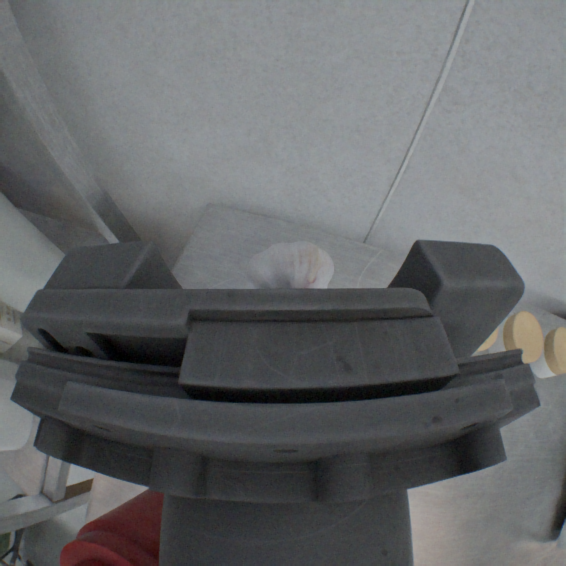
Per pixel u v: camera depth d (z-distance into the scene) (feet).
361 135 0.649
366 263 0.934
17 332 0.943
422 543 0.526
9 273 0.692
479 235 0.794
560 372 0.632
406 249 1.021
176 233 1.515
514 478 0.588
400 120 0.565
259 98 0.627
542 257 0.724
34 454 0.741
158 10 0.395
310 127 0.676
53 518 1.924
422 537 0.537
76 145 0.612
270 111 0.660
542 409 0.691
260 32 0.446
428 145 0.594
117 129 0.830
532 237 0.678
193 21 0.430
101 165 1.069
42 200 1.674
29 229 0.786
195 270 0.905
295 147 0.758
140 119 0.770
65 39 0.436
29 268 0.787
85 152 0.995
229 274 0.902
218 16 0.415
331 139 0.693
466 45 0.323
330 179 0.836
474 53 0.329
